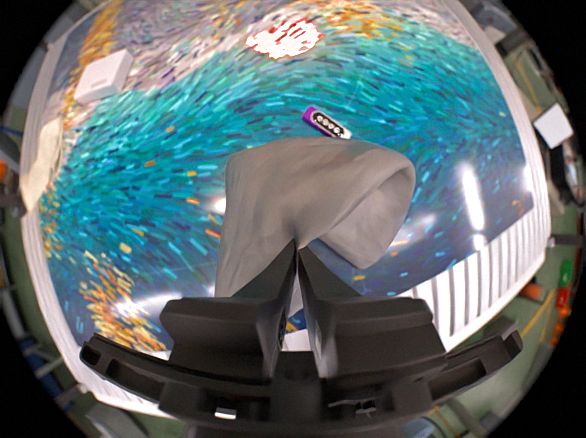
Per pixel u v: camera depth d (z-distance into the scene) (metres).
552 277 1.022
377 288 0.220
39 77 0.205
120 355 0.050
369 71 0.223
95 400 0.874
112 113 0.213
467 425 0.322
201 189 0.216
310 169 0.137
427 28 0.228
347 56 0.222
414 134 0.223
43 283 0.205
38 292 0.203
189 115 0.216
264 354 0.053
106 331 0.209
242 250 0.160
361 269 0.219
